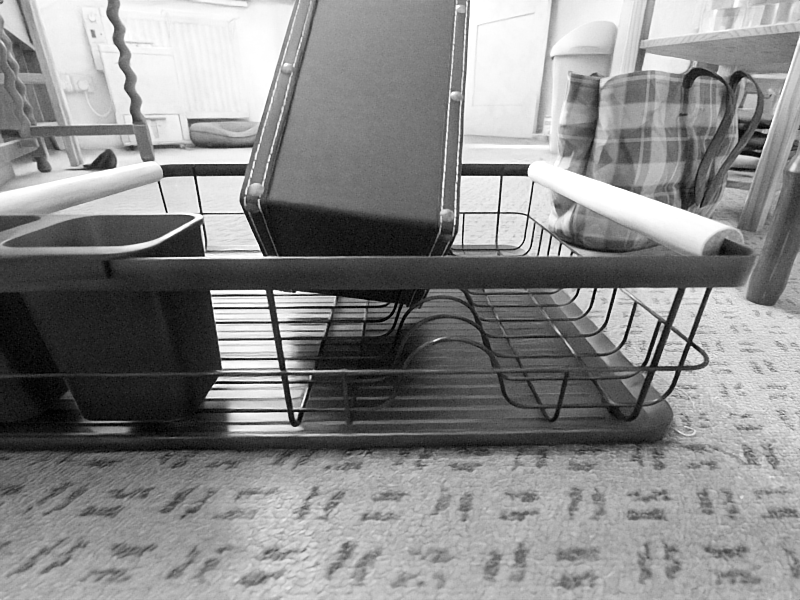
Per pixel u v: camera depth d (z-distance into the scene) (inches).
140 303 7.81
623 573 6.85
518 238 25.38
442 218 9.81
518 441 9.35
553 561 7.05
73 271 7.05
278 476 8.70
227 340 13.00
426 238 10.34
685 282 7.58
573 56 69.96
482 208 33.31
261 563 6.99
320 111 10.56
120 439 9.03
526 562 7.03
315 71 11.01
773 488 8.40
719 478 8.65
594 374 11.86
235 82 100.50
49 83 54.75
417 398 10.83
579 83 20.48
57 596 6.43
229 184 44.03
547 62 120.28
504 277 7.44
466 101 141.28
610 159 20.39
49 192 13.06
